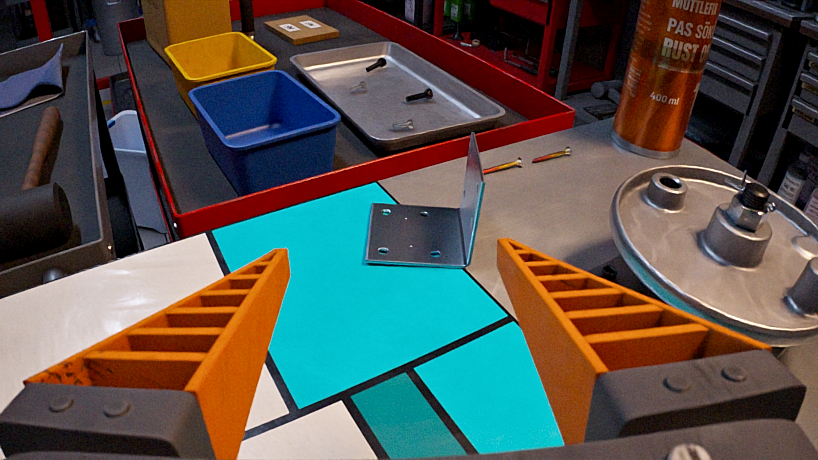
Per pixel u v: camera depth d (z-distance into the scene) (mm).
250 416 221
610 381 80
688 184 301
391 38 904
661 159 425
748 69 1509
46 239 416
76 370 90
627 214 272
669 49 370
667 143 417
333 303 279
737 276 234
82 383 91
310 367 245
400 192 367
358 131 622
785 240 259
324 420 222
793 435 60
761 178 1589
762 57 1448
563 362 99
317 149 497
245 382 108
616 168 408
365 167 478
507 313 278
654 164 418
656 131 412
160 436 70
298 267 301
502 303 285
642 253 246
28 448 71
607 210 360
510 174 392
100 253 380
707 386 75
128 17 3192
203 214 415
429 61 824
